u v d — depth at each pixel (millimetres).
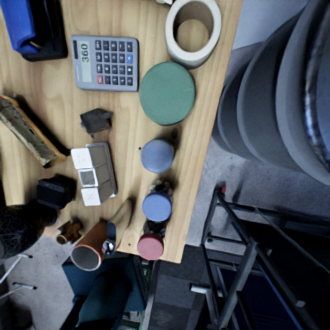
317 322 361
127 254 529
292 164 451
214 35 239
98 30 282
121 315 451
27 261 1680
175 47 248
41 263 1669
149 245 287
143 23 273
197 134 318
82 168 299
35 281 1760
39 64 308
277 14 898
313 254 681
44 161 306
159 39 278
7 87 327
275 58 381
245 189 1223
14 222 303
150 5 265
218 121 834
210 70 284
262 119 445
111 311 428
